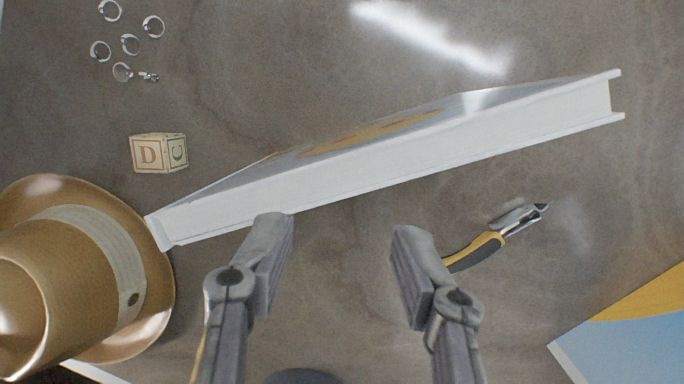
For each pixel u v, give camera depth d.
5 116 0.376
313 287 0.401
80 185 0.383
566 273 0.364
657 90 0.304
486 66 0.312
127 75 0.342
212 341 0.057
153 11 0.328
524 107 0.124
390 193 0.357
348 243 0.379
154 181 0.381
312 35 0.320
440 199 0.354
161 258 0.403
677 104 0.306
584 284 0.365
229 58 0.334
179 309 0.430
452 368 0.058
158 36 0.330
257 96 0.342
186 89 0.347
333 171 0.138
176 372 0.462
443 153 0.131
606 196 0.336
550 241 0.355
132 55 0.338
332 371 0.434
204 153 0.365
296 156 0.201
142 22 0.332
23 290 0.316
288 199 0.143
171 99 0.352
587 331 0.366
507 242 0.360
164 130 0.362
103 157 0.379
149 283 0.420
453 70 0.316
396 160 0.134
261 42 0.326
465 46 0.309
